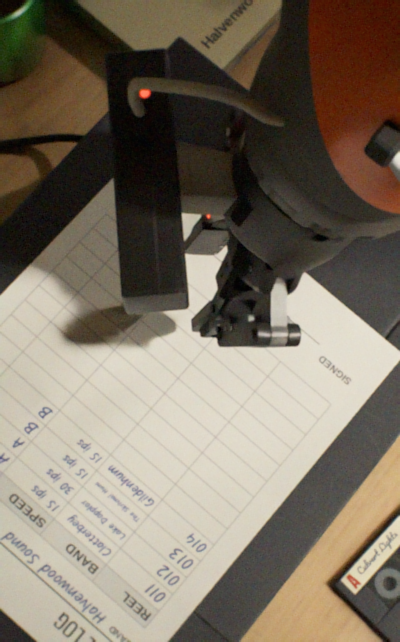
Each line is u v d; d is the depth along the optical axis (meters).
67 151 0.864
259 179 0.501
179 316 0.717
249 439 0.703
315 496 0.699
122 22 0.869
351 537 0.815
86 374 0.703
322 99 0.414
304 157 0.452
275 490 0.697
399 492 0.826
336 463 0.705
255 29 0.878
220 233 0.662
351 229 0.486
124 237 0.512
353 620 0.801
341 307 0.728
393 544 0.807
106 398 0.701
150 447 0.696
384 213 0.463
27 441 0.690
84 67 0.882
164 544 0.683
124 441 0.695
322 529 0.694
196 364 0.711
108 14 0.870
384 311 0.731
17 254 0.718
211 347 0.714
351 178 0.440
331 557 0.810
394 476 0.828
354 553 0.813
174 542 0.684
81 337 0.708
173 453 0.696
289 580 0.804
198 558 0.683
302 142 0.446
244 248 0.582
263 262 0.569
